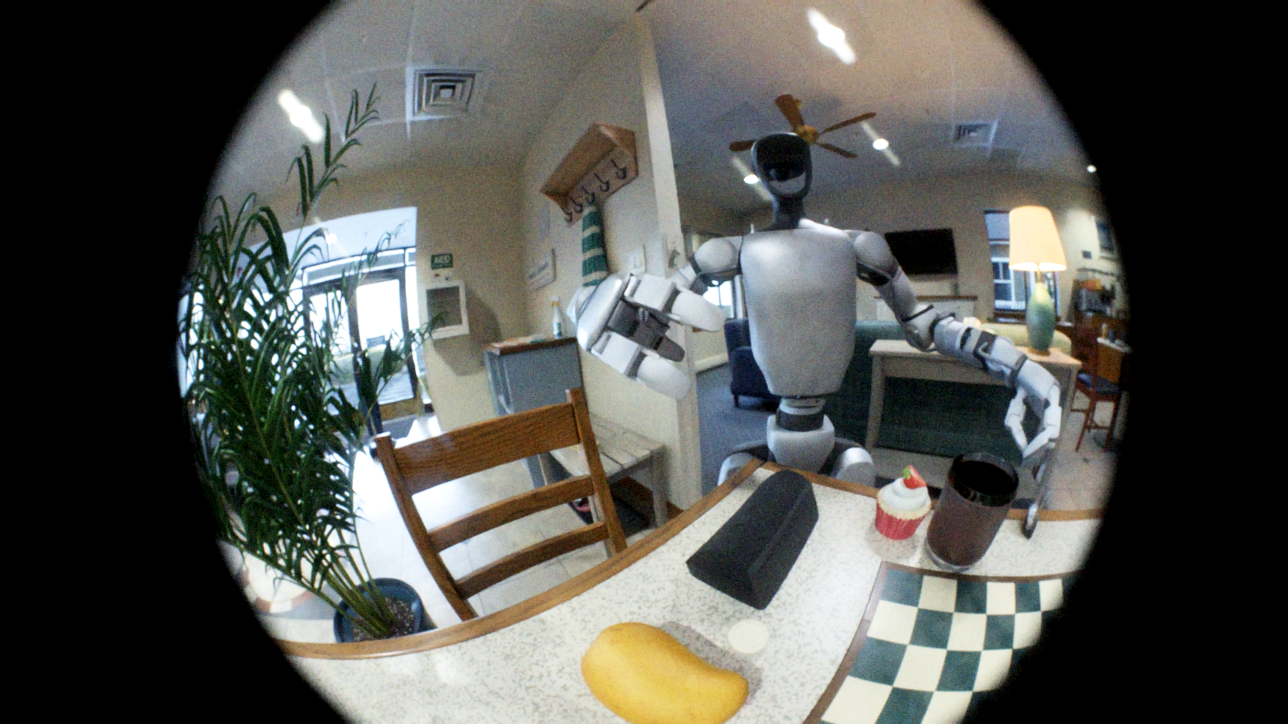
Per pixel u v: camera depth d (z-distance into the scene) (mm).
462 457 381
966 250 2119
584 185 1354
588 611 183
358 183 1332
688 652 113
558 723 68
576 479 492
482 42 747
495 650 123
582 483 495
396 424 2717
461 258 2180
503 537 1109
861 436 1375
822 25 708
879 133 1723
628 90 976
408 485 302
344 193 1250
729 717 64
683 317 216
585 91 1254
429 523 1106
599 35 956
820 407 465
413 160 1584
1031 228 307
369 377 331
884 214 2998
